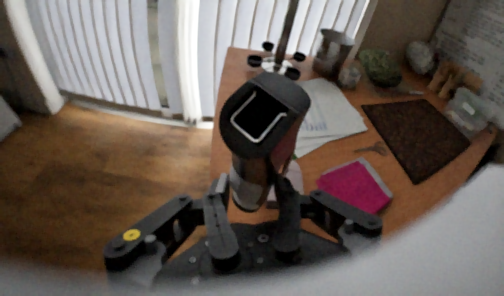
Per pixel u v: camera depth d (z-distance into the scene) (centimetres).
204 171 65.9
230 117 8.3
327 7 84.0
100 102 51.3
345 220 6.7
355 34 98.4
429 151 41.6
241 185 9.4
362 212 7.0
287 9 55.2
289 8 54.8
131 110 62.2
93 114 50.1
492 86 71.3
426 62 86.1
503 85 65.7
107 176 33.2
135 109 63.6
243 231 5.0
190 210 5.7
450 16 105.3
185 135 79.2
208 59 72.4
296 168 23.8
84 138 37.2
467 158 40.3
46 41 27.5
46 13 25.4
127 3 47.0
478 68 81.4
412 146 42.8
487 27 80.8
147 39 56.6
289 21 56.3
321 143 37.9
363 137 43.4
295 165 24.6
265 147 6.8
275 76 10.2
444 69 87.2
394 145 42.1
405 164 36.0
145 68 59.9
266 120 10.2
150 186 43.3
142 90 61.9
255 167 7.6
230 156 27.0
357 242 5.1
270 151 6.7
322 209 8.7
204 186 58.5
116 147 46.9
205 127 91.4
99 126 48.1
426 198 26.8
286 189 10.0
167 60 63.6
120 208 27.0
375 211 22.6
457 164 37.7
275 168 9.2
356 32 97.9
